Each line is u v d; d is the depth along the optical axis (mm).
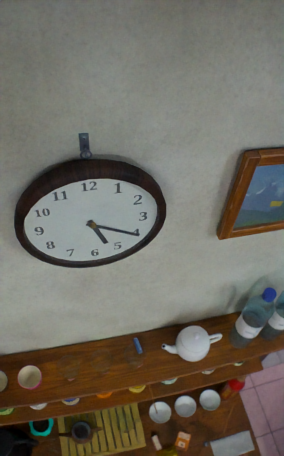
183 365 988
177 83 453
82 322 922
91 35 379
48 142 479
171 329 1063
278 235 811
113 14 365
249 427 1491
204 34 406
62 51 385
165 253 757
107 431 1413
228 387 1459
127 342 1029
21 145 471
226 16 392
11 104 421
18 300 770
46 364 969
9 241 615
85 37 379
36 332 912
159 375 966
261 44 430
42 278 725
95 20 366
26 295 762
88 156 468
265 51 439
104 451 1356
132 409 1483
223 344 1035
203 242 758
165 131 511
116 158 529
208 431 1480
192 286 904
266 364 2430
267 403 2239
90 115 462
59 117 453
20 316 828
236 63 446
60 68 401
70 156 506
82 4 349
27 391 913
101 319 932
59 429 1405
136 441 1391
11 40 360
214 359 1003
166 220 671
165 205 580
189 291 922
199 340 941
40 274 713
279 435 2092
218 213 691
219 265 853
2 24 344
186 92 467
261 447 2043
